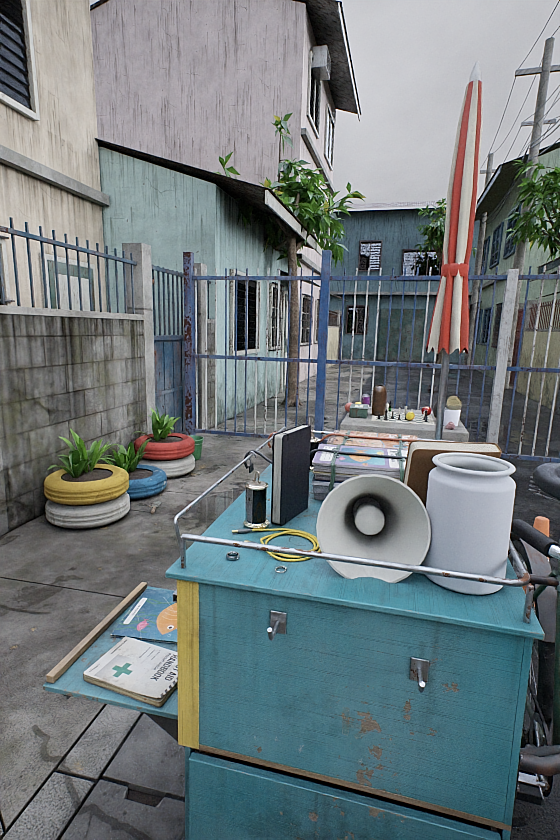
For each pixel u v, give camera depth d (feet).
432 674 2.630
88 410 12.868
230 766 3.023
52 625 7.348
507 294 15.203
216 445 18.481
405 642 2.634
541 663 4.594
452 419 11.023
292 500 3.668
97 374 13.136
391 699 2.717
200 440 16.227
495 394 15.817
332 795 2.862
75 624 7.379
